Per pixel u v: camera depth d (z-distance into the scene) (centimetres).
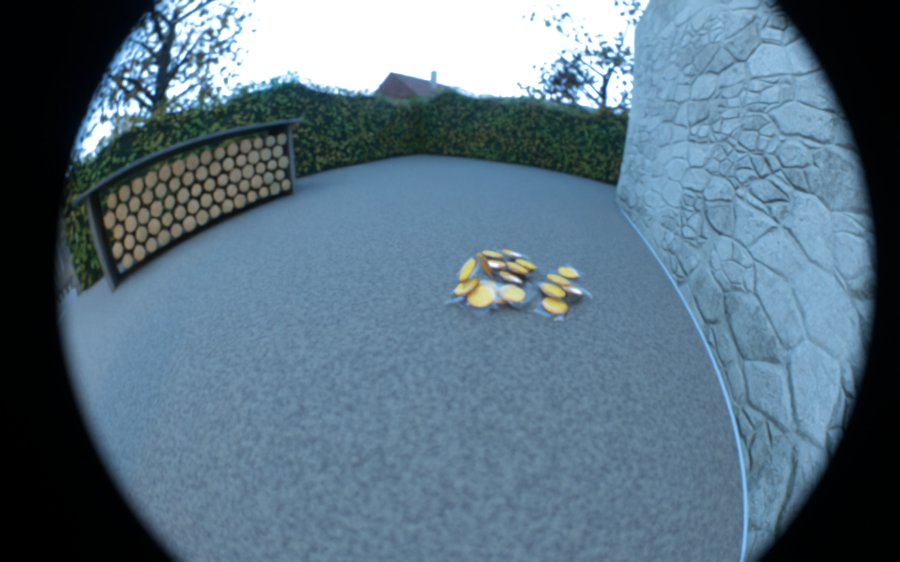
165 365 34.4
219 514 13.1
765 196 35.8
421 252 111.4
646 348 64.6
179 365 37.5
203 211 120.6
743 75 29.0
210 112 141.7
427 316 74.9
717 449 28.9
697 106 73.6
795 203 21.6
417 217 152.9
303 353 56.2
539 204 205.9
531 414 48.0
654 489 27.4
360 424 42.7
